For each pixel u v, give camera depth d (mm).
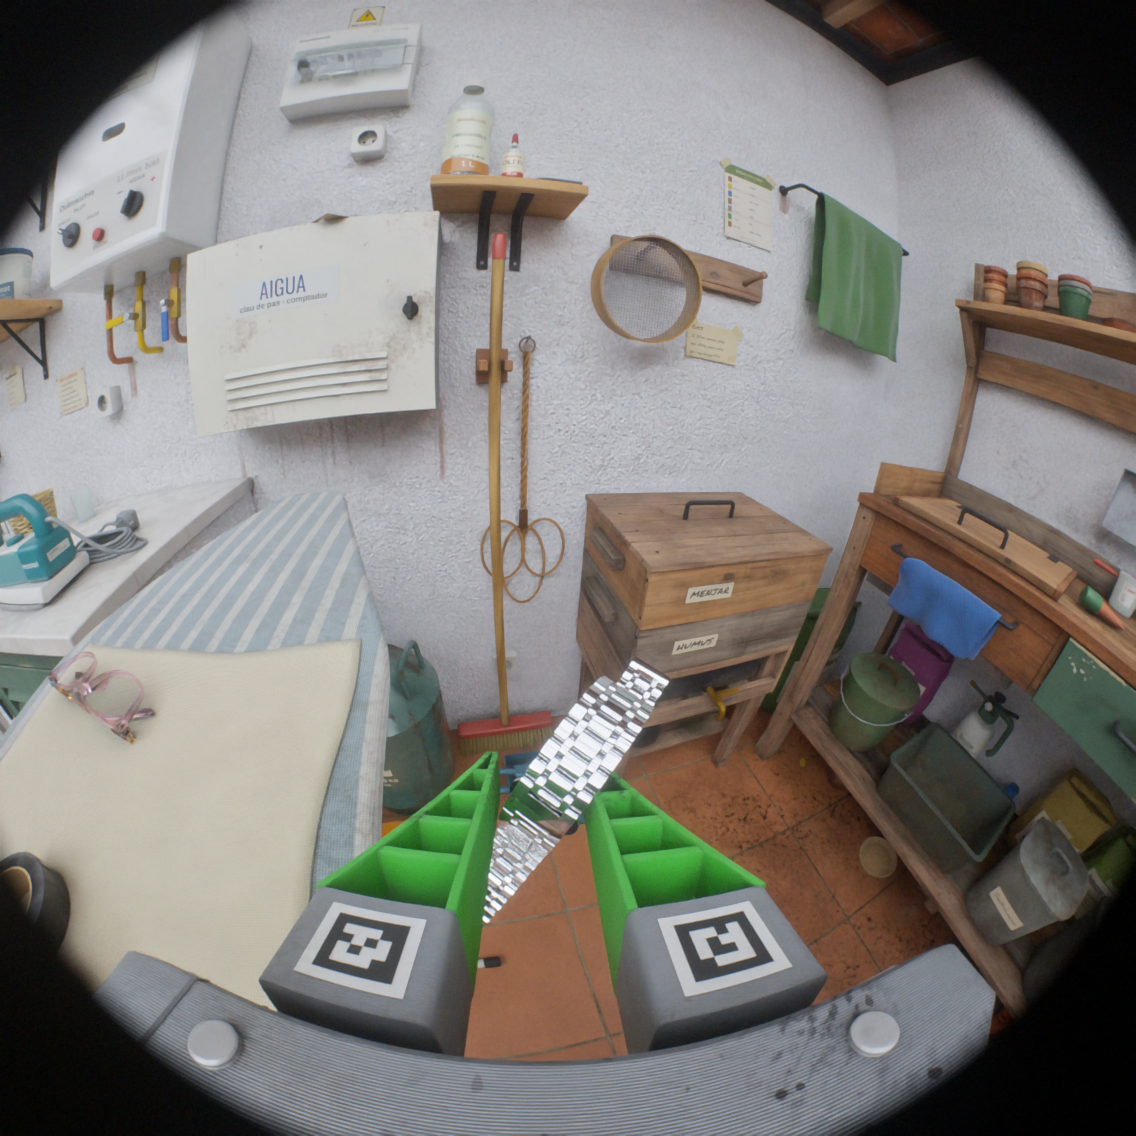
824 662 920
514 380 778
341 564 354
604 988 535
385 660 251
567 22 364
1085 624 275
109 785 106
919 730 857
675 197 649
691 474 986
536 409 819
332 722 193
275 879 108
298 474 737
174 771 135
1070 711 267
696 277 665
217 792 135
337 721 195
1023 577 404
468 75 417
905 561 597
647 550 669
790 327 856
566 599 1063
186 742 154
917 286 776
